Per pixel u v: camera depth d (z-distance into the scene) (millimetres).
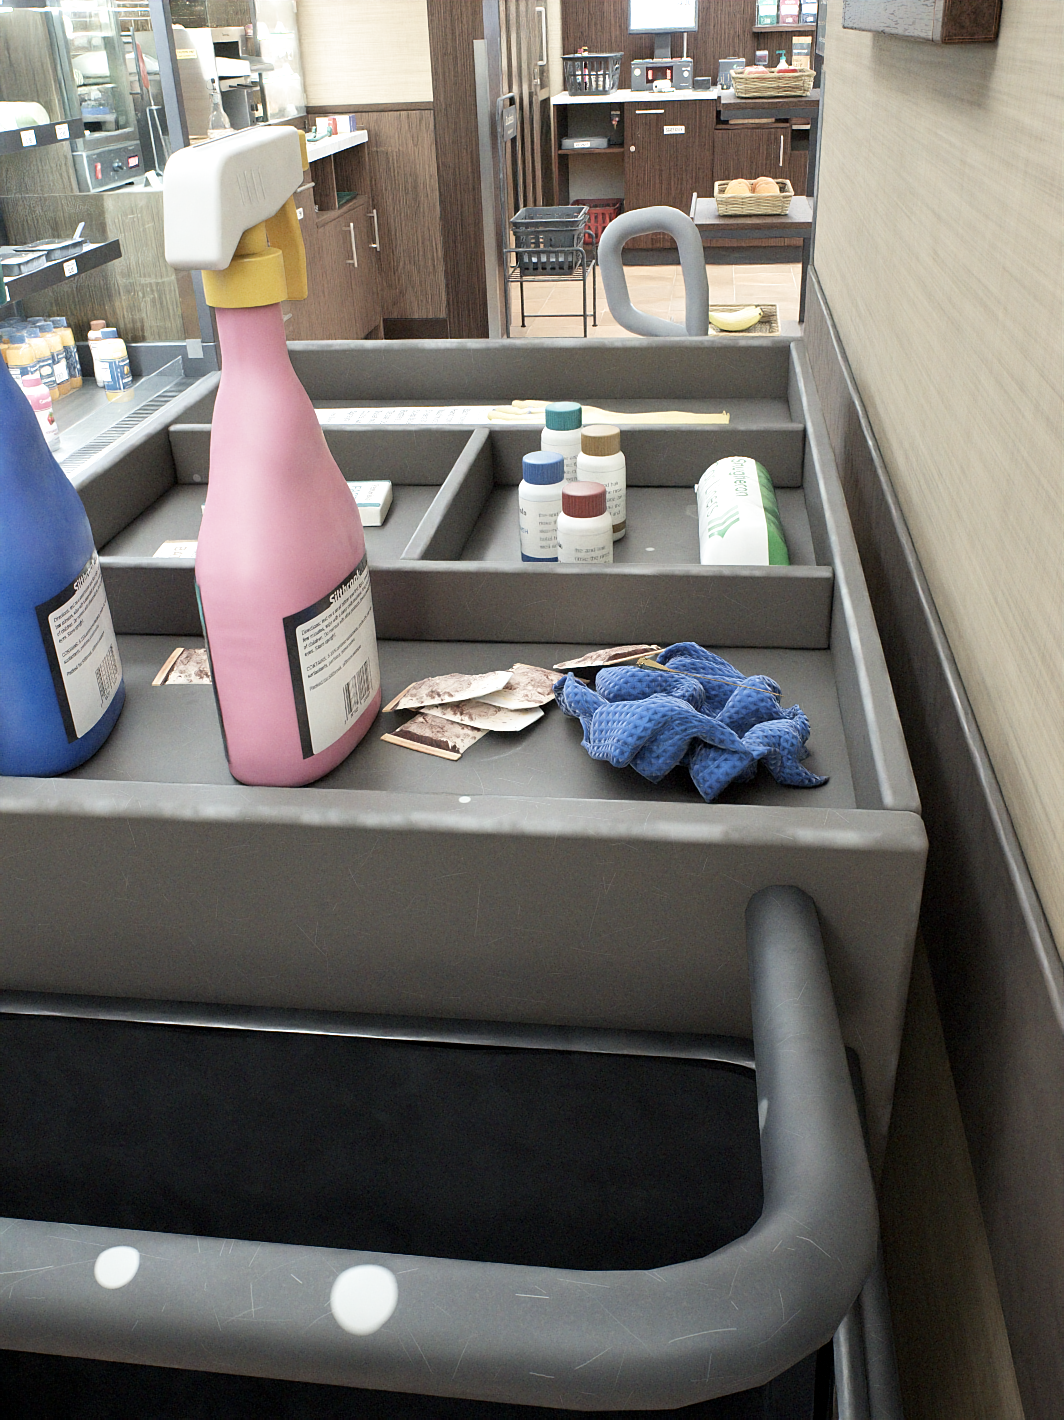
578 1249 538
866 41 1096
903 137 863
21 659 560
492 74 5340
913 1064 719
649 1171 513
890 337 901
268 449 522
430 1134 511
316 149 4649
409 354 1148
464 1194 523
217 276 499
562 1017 500
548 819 460
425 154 5368
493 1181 518
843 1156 291
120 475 879
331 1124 528
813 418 887
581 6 7165
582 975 488
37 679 567
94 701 603
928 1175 663
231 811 474
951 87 688
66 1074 531
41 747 581
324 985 508
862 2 900
